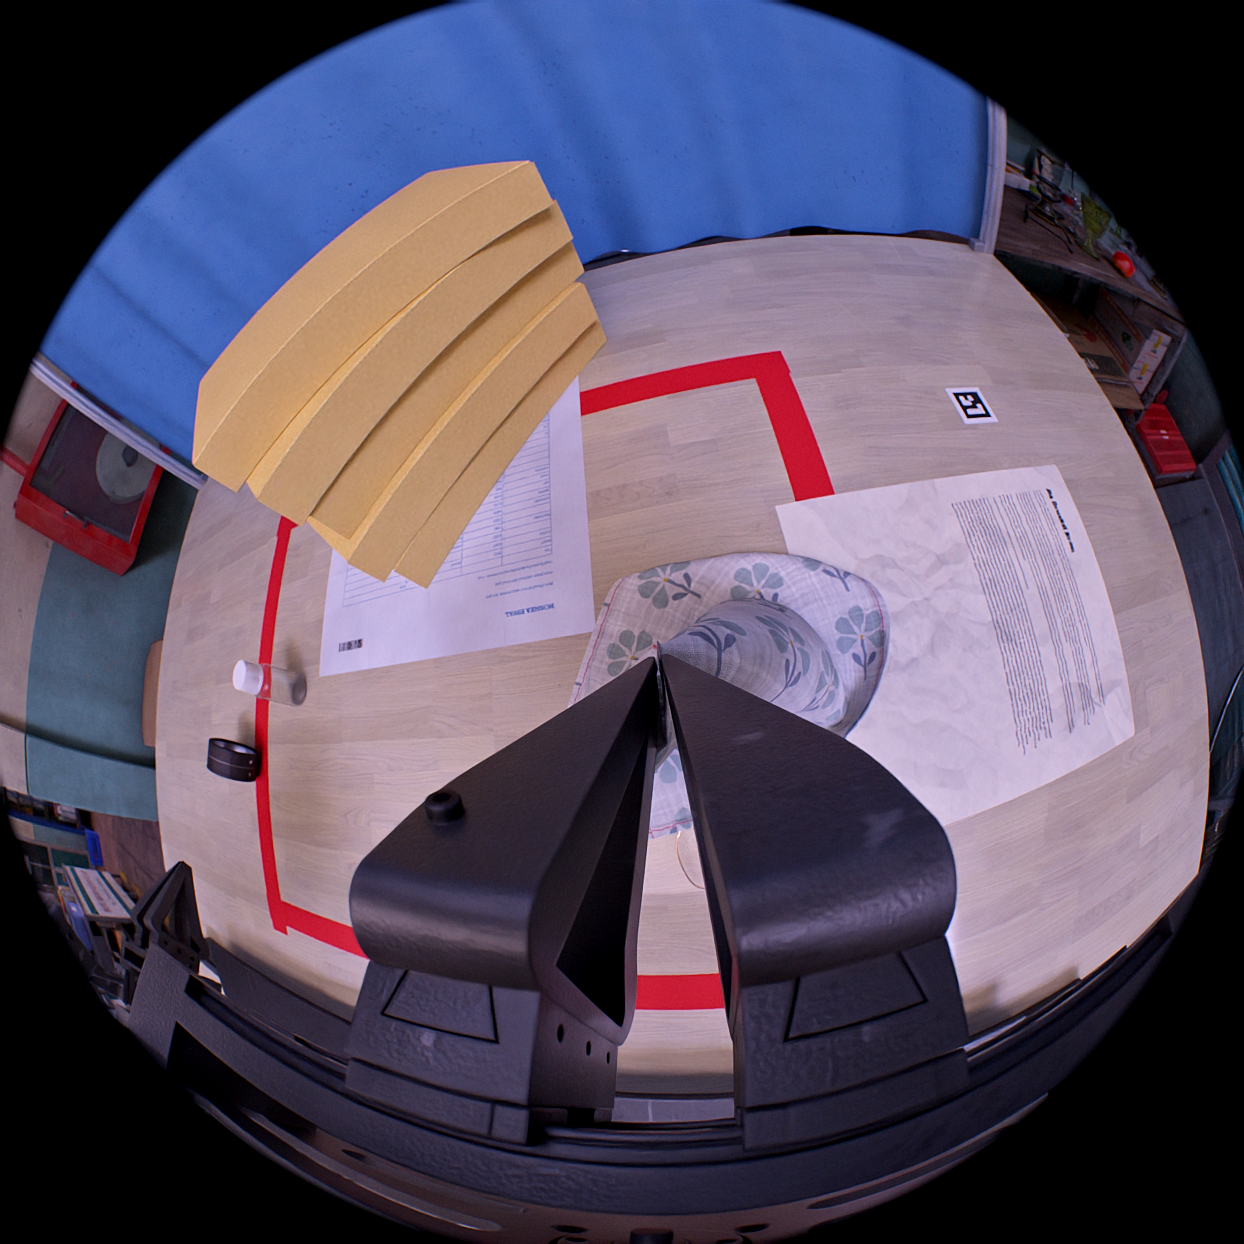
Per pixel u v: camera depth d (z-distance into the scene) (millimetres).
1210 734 532
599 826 54
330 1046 262
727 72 209
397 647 406
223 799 436
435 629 399
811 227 1070
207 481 690
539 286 330
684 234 461
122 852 2057
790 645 187
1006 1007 174
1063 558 265
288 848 386
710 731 61
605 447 405
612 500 387
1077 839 203
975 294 350
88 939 780
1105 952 143
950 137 212
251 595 508
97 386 341
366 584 440
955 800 253
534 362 370
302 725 419
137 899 1856
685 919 283
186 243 240
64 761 589
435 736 372
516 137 302
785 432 363
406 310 251
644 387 414
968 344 337
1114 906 159
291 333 211
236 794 430
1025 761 241
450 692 379
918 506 315
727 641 143
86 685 789
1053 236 416
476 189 210
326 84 133
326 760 398
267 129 153
